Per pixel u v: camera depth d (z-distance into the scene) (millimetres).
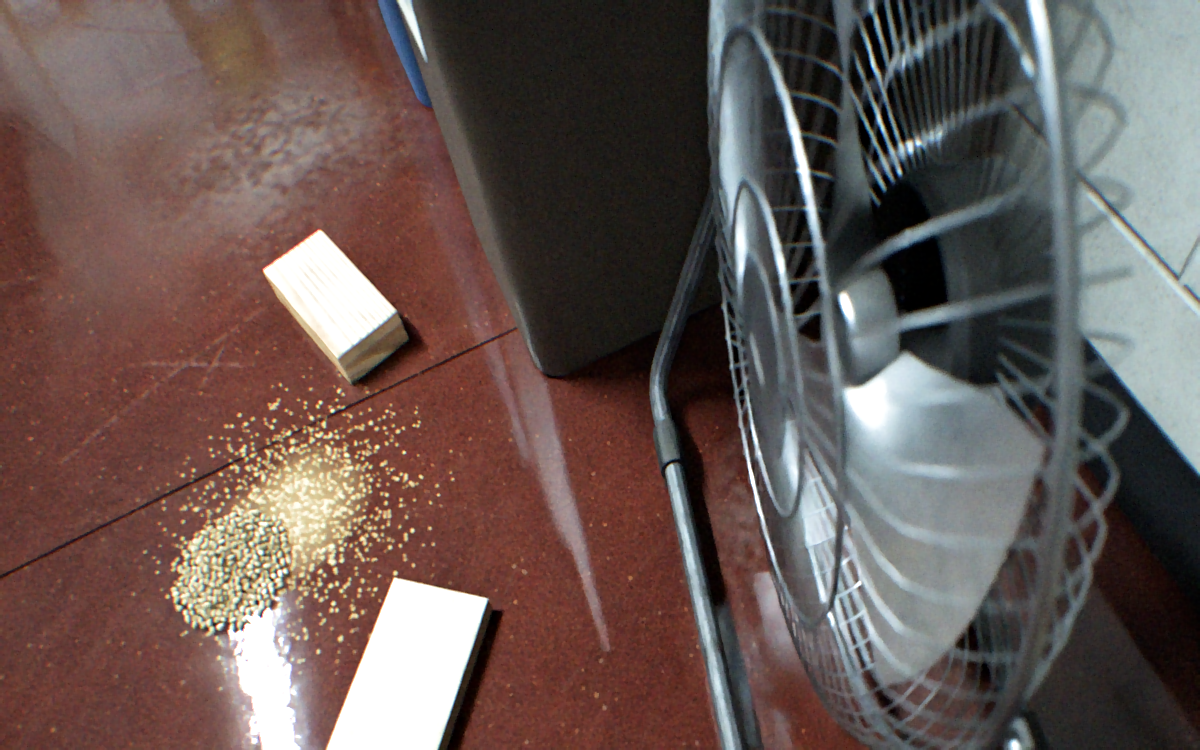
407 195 1007
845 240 457
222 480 822
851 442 483
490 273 945
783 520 527
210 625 747
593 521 798
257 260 960
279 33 1167
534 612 755
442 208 995
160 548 788
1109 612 752
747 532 791
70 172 1039
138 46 1162
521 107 632
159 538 793
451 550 784
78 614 757
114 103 1102
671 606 757
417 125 1067
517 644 741
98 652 740
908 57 260
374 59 1134
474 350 894
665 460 784
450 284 938
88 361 895
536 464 827
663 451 789
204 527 798
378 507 806
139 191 1019
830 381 360
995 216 425
